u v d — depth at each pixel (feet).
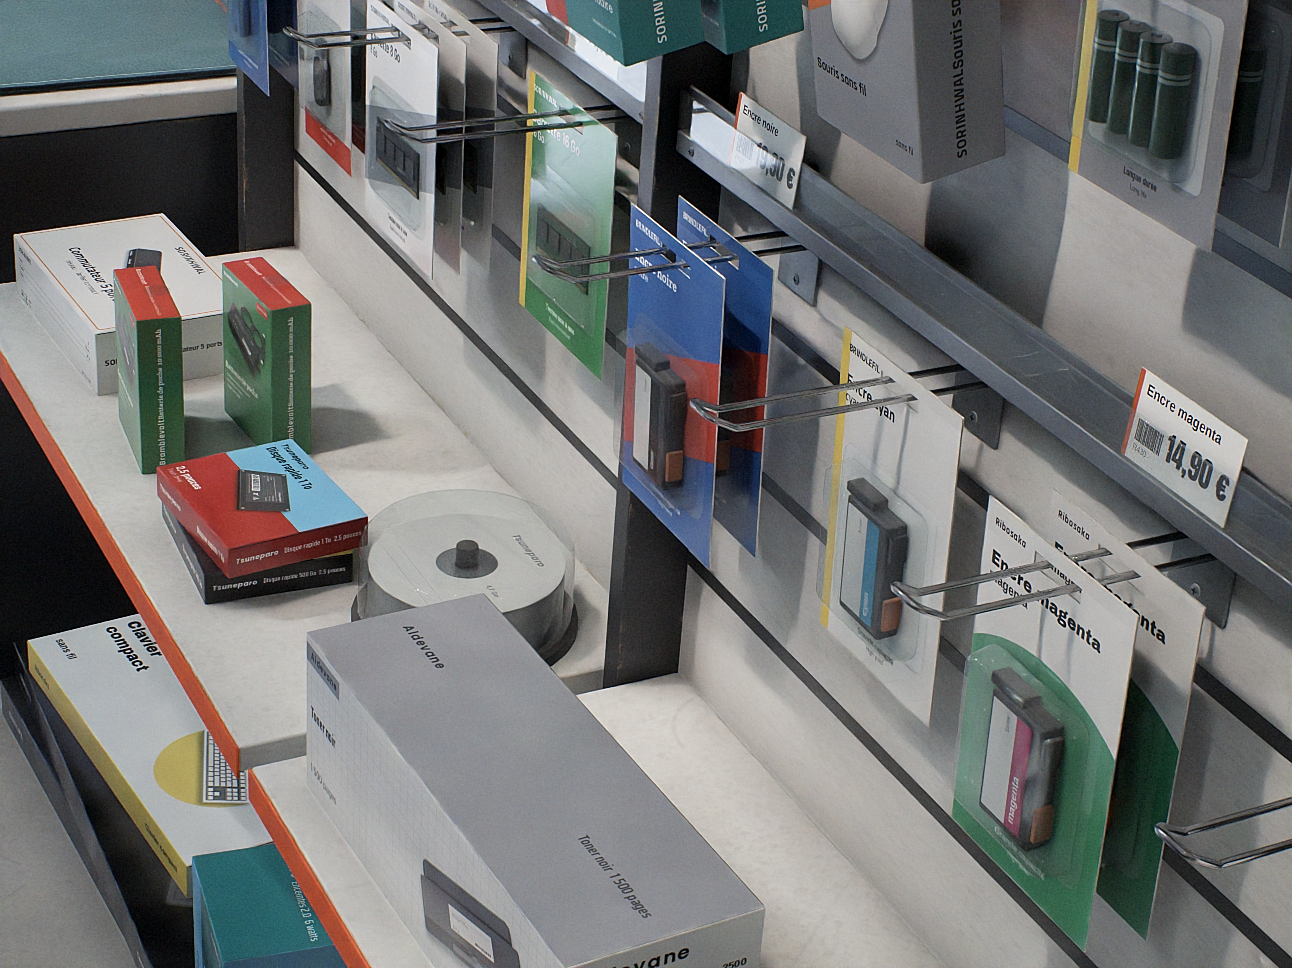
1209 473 3.073
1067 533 3.267
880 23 3.193
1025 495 3.608
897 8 3.137
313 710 4.259
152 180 6.444
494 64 4.785
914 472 3.598
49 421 5.525
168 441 5.318
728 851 4.285
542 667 4.167
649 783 3.890
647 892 3.644
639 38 3.576
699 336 3.942
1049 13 3.359
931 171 3.245
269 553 4.863
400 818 3.966
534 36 4.654
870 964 4.040
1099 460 3.255
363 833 4.143
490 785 3.856
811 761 4.354
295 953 4.923
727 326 4.053
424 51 4.769
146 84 6.379
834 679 4.227
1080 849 3.220
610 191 4.410
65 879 6.043
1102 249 3.341
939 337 3.557
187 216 6.539
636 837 3.762
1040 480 3.567
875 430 3.677
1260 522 3.007
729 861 4.260
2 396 6.534
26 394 5.642
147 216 6.187
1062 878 3.275
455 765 3.897
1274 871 3.230
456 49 4.783
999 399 3.615
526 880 3.650
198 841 5.686
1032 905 3.775
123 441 5.465
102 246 6.003
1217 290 3.138
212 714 4.572
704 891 3.656
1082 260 3.386
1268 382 3.078
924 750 3.993
